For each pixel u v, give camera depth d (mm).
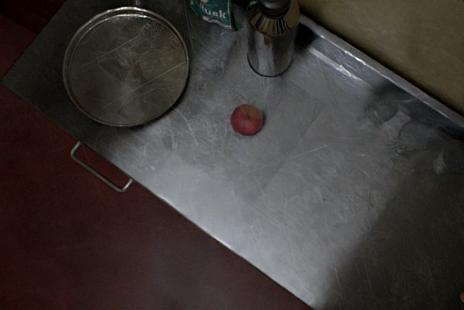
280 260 1147
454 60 978
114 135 1207
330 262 1143
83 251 2009
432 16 908
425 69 1067
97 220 2029
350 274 1137
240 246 1154
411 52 1046
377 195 1165
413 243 1145
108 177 2057
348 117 1199
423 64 1056
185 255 1995
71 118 1217
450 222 1150
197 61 1233
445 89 1085
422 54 1027
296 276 1140
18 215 2041
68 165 2070
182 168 1189
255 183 1178
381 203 1162
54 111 1221
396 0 933
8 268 2006
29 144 2090
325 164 1181
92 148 1203
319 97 1209
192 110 1212
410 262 1138
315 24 1155
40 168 2071
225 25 1208
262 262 1147
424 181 1168
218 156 1191
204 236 2006
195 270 1984
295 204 1167
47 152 2082
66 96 1227
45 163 2074
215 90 1219
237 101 1213
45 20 1877
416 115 1187
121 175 2057
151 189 1182
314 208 1164
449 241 1143
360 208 1161
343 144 1188
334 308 1126
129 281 1984
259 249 1152
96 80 1231
